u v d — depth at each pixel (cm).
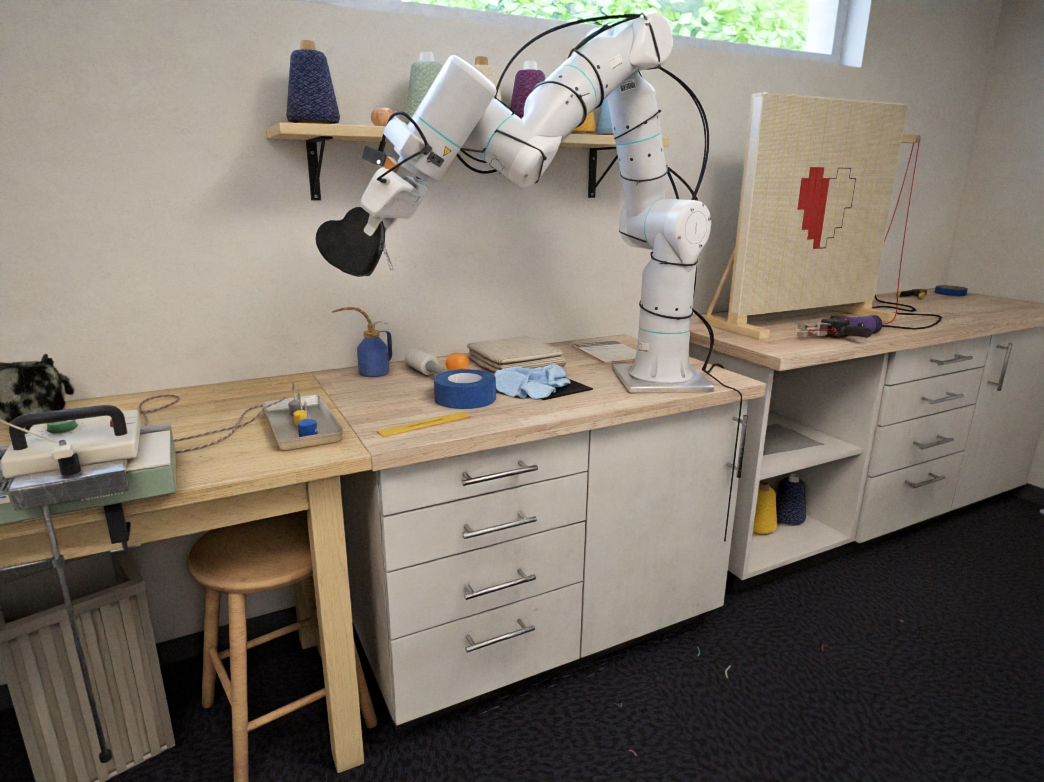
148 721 144.1
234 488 110.4
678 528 167.7
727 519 168.5
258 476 111.7
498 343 181.9
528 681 168.4
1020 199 255.4
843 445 210.9
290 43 148.0
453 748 149.5
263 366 165.1
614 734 153.5
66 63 131.3
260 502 119.4
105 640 135.0
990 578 214.4
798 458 200.9
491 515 139.8
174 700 162.7
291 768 144.2
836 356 180.2
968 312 230.8
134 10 133.9
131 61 136.0
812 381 222.9
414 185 123.0
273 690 166.0
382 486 126.1
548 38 174.8
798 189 193.0
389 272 173.0
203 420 136.1
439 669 145.1
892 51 233.0
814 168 193.2
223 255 153.9
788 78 215.2
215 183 149.0
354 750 143.2
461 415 138.7
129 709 140.7
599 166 192.5
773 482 244.6
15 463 93.9
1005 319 219.6
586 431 145.2
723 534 176.4
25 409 131.6
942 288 266.3
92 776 139.7
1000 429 238.8
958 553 228.6
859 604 200.9
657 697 164.5
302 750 148.7
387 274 172.9
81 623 130.9
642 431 152.7
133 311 148.7
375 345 164.8
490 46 168.5
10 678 124.0
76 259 141.2
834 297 213.5
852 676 171.8
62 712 131.7
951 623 192.5
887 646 182.9
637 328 215.7
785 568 214.2
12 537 97.5
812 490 229.1
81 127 135.3
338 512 125.7
